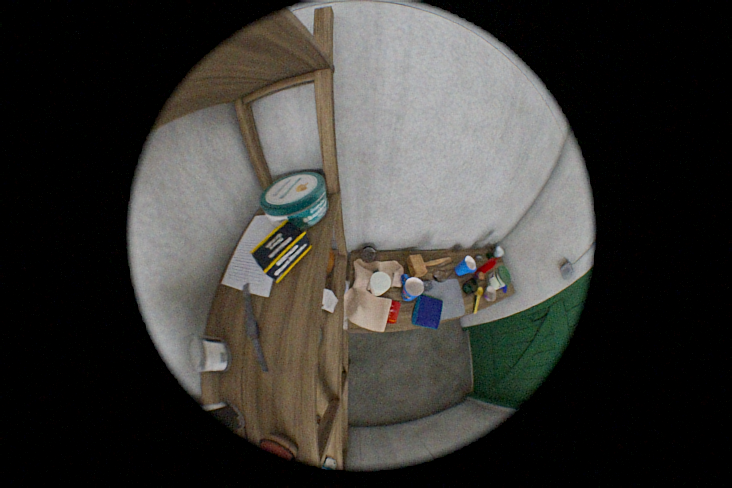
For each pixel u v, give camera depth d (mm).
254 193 359
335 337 456
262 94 163
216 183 196
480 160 327
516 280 524
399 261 719
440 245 747
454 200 484
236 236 289
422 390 639
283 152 342
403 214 559
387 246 747
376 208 536
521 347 277
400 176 422
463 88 163
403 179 431
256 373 102
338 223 530
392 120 283
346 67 168
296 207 261
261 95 165
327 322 497
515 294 503
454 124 259
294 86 191
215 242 210
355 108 260
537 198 358
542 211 328
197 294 132
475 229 626
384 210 544
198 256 153
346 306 553
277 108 230
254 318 170
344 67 167
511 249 614
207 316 141
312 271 246
